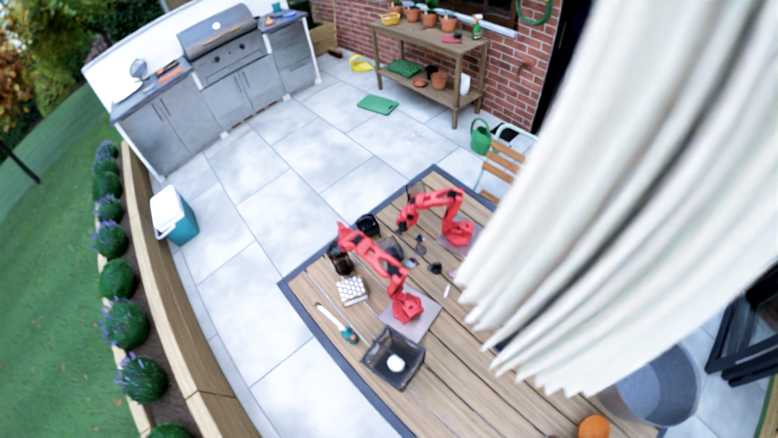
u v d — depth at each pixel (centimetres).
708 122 12.9
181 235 211.8
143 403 105.9
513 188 37.8
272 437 137.6
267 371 160.5
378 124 282.1
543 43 191.0
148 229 195.0
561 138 27.5
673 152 17.1
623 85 18.7
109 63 198.7
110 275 139.2
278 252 208.5
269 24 260.2
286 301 186.6
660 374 75.0
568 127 26.1
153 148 240.3
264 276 198.1
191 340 151.8
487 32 221.9
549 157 29.9
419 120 281.1
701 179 13.3
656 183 21.5
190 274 202.5
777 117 7.8
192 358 137.5
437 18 249.4
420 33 231.2
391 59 339.1
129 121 207.4
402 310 97.5
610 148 19.1
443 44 215.0
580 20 295.4
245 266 203.6
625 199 19.2
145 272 159.4
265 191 244.1
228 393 145.5
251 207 235.3
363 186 237.6
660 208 16.3
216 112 270.8
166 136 244.4
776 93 7.7
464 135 264.3
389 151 258.6
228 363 163.4
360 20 329.8
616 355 32.9
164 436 90.5
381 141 267.1
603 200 24.7
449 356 93.5
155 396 109.8
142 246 171.8
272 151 273.7
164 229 196.8
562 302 31.8
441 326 99.7
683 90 14.8
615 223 23.1
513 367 88.9
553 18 171.0
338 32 379.6
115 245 163.6
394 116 287.6
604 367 35.5
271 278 196.9
